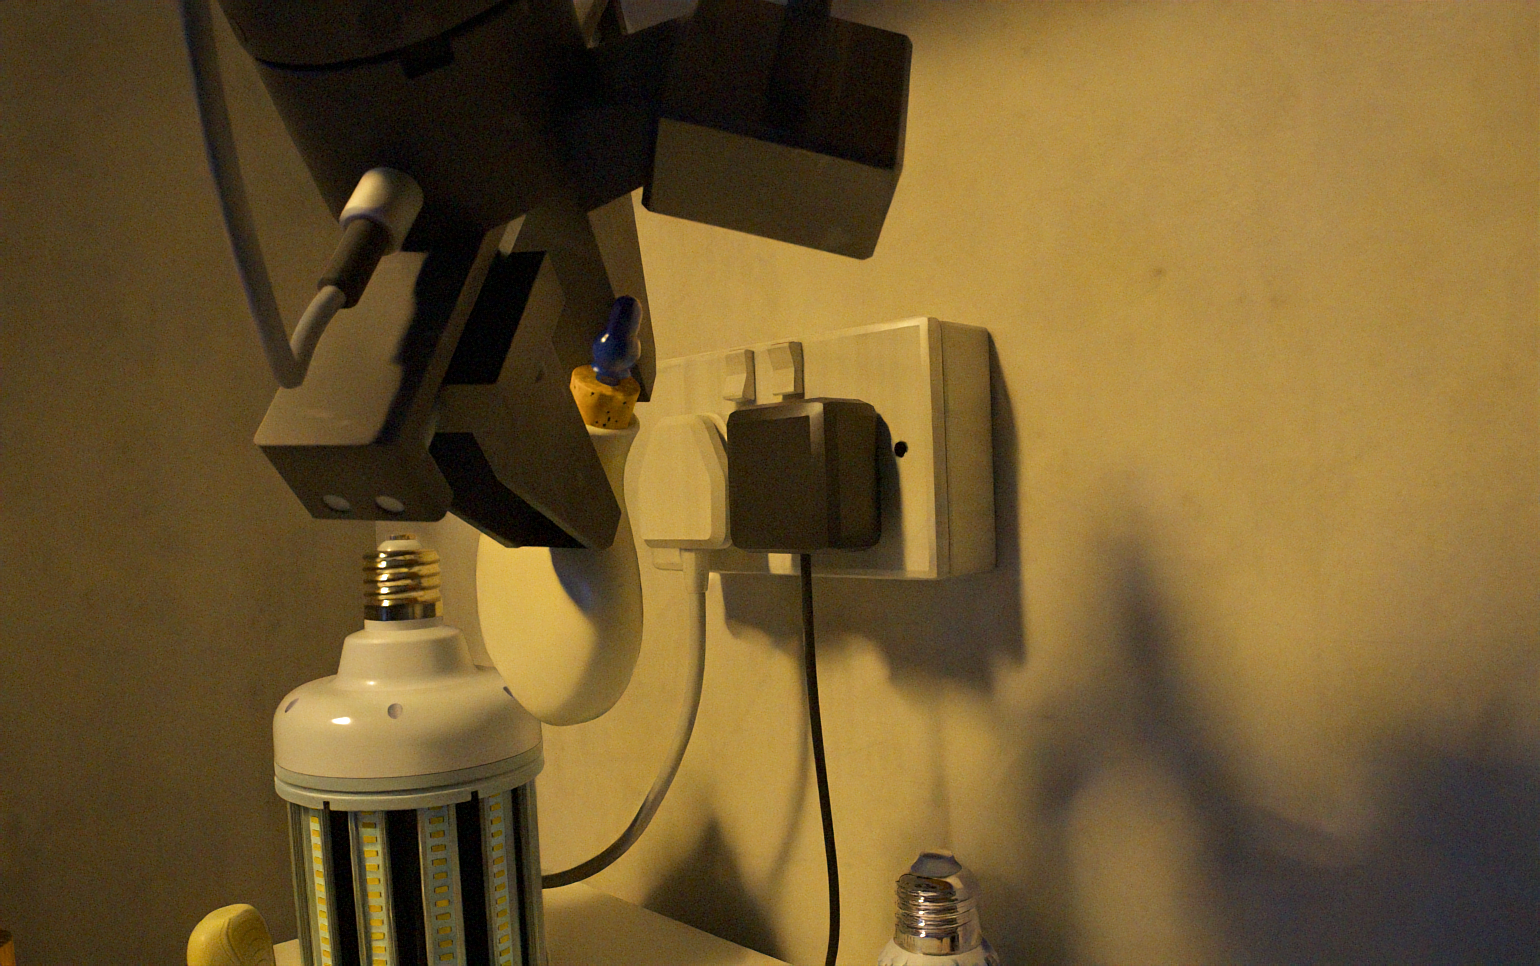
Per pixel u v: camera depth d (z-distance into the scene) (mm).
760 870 459
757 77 180
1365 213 283
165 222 613
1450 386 270
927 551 347
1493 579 263
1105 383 341
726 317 464
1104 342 341
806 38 167
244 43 165
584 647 268
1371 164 281
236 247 137
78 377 578
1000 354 369
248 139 649
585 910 483
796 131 174
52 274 567
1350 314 287
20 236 554
